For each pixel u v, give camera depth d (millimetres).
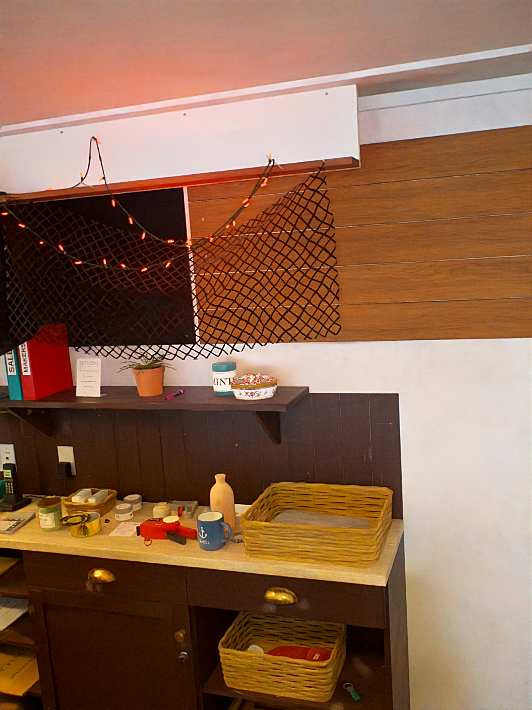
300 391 2148
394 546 2008
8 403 2314
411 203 1998
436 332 2040
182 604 2092
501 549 2111
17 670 2513
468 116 1923
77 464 2580
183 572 2063
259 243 2173
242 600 2012
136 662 2195
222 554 2032
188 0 1148
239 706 2448
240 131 1882
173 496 2465
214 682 2171
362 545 1995
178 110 1928
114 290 2385
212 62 1529
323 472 2255
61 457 2599
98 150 1969
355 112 1772
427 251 2007
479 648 2191
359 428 2187
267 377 2080
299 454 2272
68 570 2209
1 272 2113
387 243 2041
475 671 2210
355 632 2296
